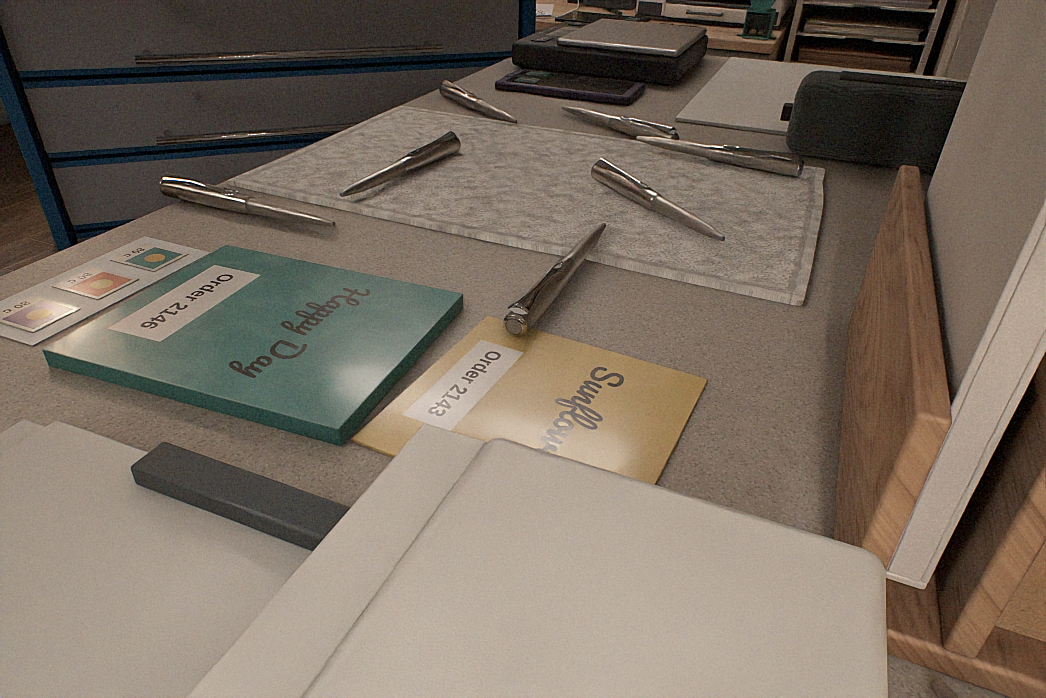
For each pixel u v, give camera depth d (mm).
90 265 399
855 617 114
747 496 264
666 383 319
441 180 522
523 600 114
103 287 378
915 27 2052
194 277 375
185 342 323
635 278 409
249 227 451
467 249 434
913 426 173
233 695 104
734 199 508
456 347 339
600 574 119
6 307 358
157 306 349
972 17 1717
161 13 904
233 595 169
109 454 208
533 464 141
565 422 294
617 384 318
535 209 482
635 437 287
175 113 965
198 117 978
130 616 164
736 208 493
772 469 277
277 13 951
